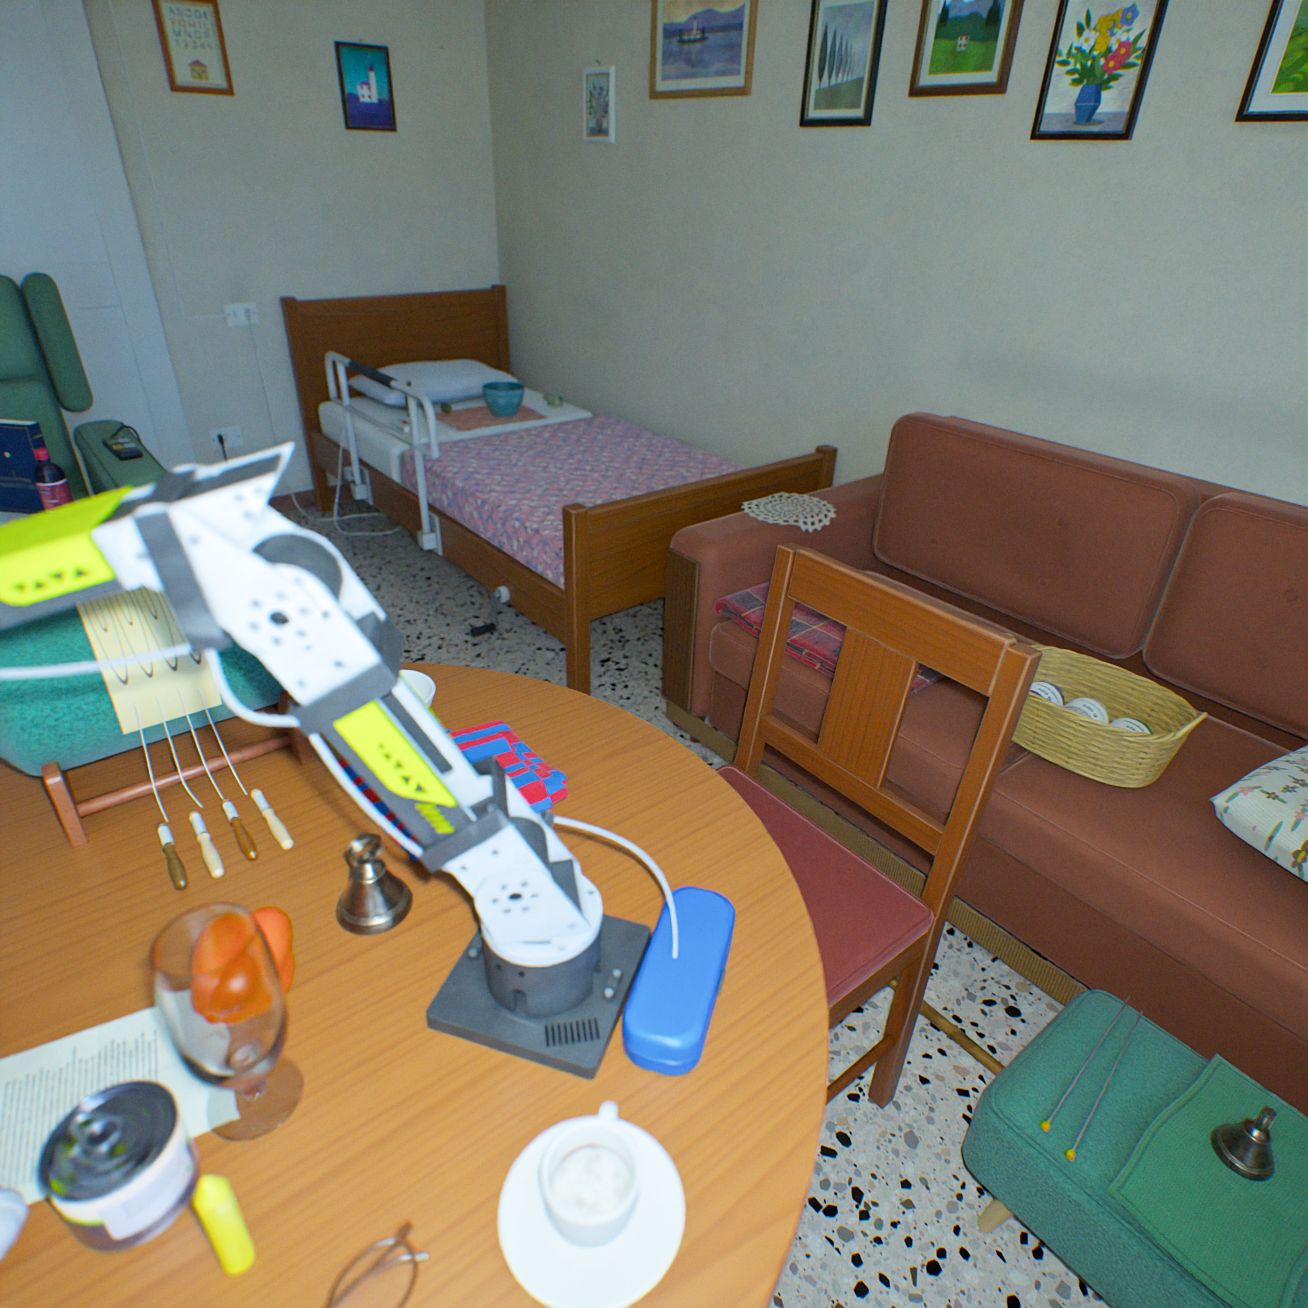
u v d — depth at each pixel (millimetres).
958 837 1112
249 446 3416
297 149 3097
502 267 3732
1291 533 1472
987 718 1047
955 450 1923
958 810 1104
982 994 1596
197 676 839
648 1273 504
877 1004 1570
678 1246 533
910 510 2061
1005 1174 1092
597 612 2210
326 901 769
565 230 3301
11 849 814
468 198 3552
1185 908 1236
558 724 1022
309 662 484
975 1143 1124
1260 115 1554
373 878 732
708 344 2869
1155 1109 1085
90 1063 627
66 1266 513
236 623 458
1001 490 1861
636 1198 508
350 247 3345
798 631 1824
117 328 2926
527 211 3461
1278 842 1216
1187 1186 993
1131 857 1303
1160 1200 978
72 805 800
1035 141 1880
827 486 2575
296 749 933
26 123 2573
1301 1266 922
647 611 2918
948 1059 1477
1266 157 1576
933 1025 1534
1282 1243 941
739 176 2555
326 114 3109
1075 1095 1091
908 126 2097
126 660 449
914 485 2026
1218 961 1215
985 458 1870
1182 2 1606
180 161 2898
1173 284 1753
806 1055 650
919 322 2231
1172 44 1637
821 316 2471
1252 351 1681
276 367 3357
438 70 3281
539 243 3462
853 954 1079
